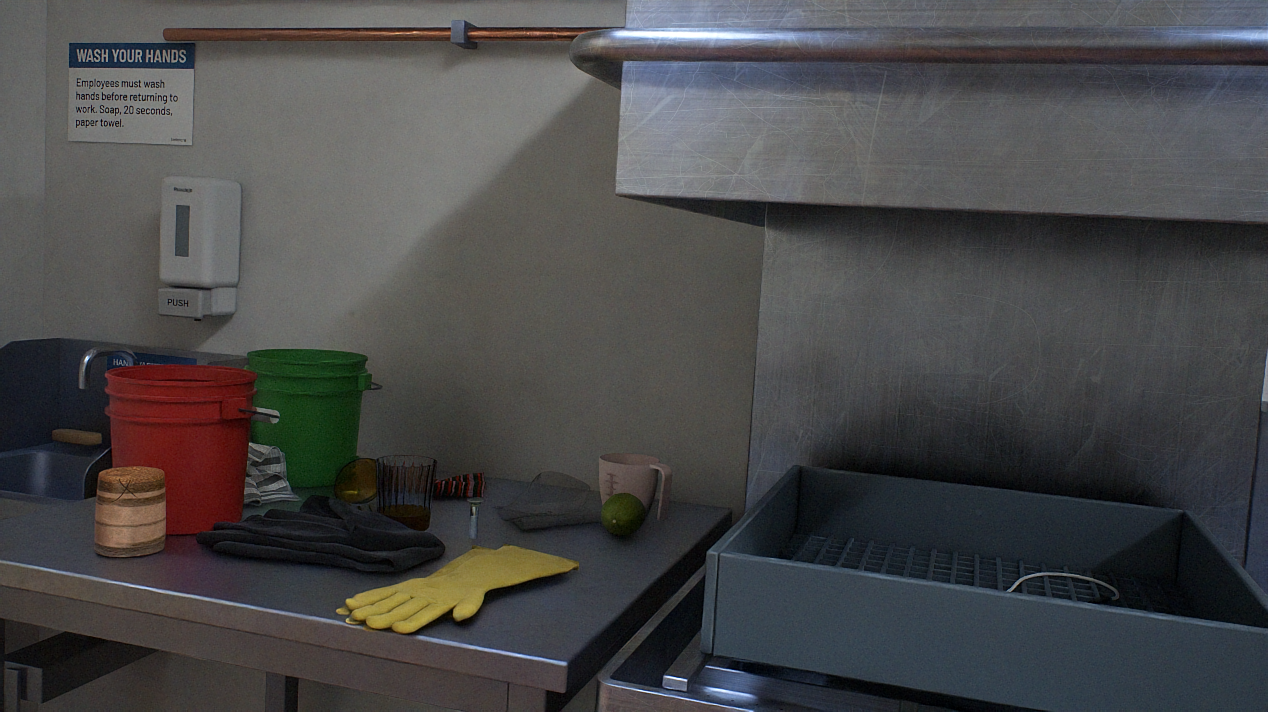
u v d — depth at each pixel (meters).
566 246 1.770
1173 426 1.437
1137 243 1.435
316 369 1.602
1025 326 1.484
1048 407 1.482
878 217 1.533
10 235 2.018
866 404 1.555
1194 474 1.433
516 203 1.791
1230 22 0.799
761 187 0.911
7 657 1.809
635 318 1.742
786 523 1.420
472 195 1.814
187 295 1.878
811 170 0.898
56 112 2.061
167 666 2.070
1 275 2.007
